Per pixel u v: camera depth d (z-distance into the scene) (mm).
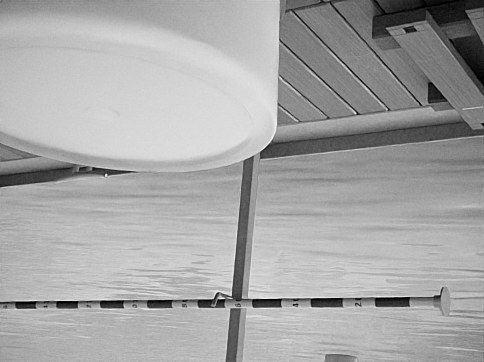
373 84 2365
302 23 2071
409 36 1892
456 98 2188
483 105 2216
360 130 2701
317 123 2676
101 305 2874
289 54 2232
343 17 2036
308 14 2020
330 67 2286
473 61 2179
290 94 2481
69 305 2946
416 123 2605
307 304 2480
